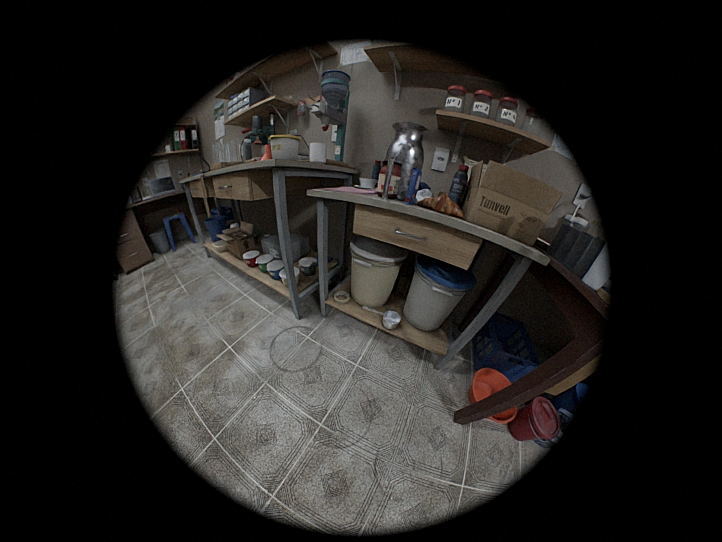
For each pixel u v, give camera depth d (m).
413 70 0.425
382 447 0.483
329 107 0.524
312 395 0.624
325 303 0.924
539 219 0.311
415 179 0.402
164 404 0.387
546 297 0.698
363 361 0.797
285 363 0.722
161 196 1.035
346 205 0.960
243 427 0.452
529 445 0.413
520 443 0.434
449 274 0.654
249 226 1.120
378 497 0.334
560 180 0.410
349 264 1.307
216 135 1.142
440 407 0.623
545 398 0.452
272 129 0.827
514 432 0.464
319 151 0.559
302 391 0.630
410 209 0.427
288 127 0.857
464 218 0.431
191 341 0.677
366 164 0.830
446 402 0.642
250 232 1.126
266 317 0.932
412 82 0.476
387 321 0.757
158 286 0.935
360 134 0.739
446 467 0.412
